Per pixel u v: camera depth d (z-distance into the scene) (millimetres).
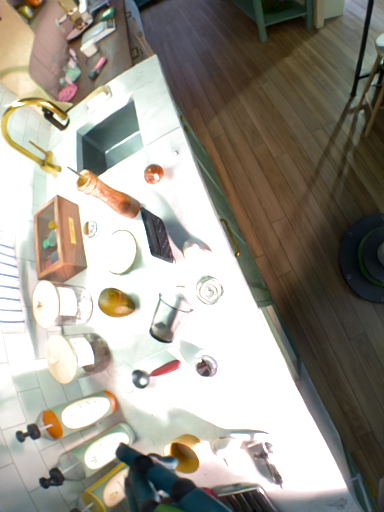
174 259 585
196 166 670
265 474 435
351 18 2034
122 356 544
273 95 1814
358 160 1591
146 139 707
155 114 732
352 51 1881
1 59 468
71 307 504
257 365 510
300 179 1599
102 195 508
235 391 499
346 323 1345
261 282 1284
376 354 1277
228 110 1822
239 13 2240
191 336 542
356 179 1558
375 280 1292
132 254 597
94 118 793
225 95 1872
